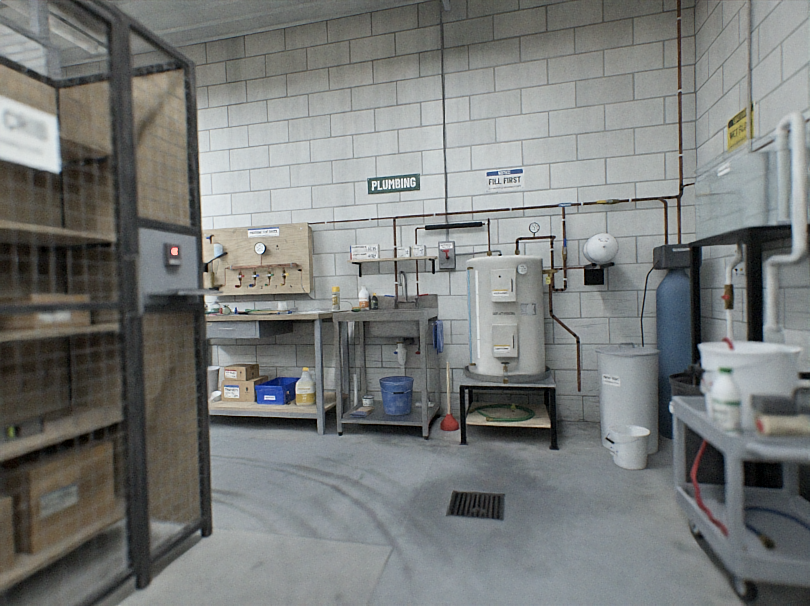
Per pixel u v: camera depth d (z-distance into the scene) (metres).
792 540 1.512
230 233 3.871
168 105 1.895
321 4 3.568
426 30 3.571
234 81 3.984
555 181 3.363
